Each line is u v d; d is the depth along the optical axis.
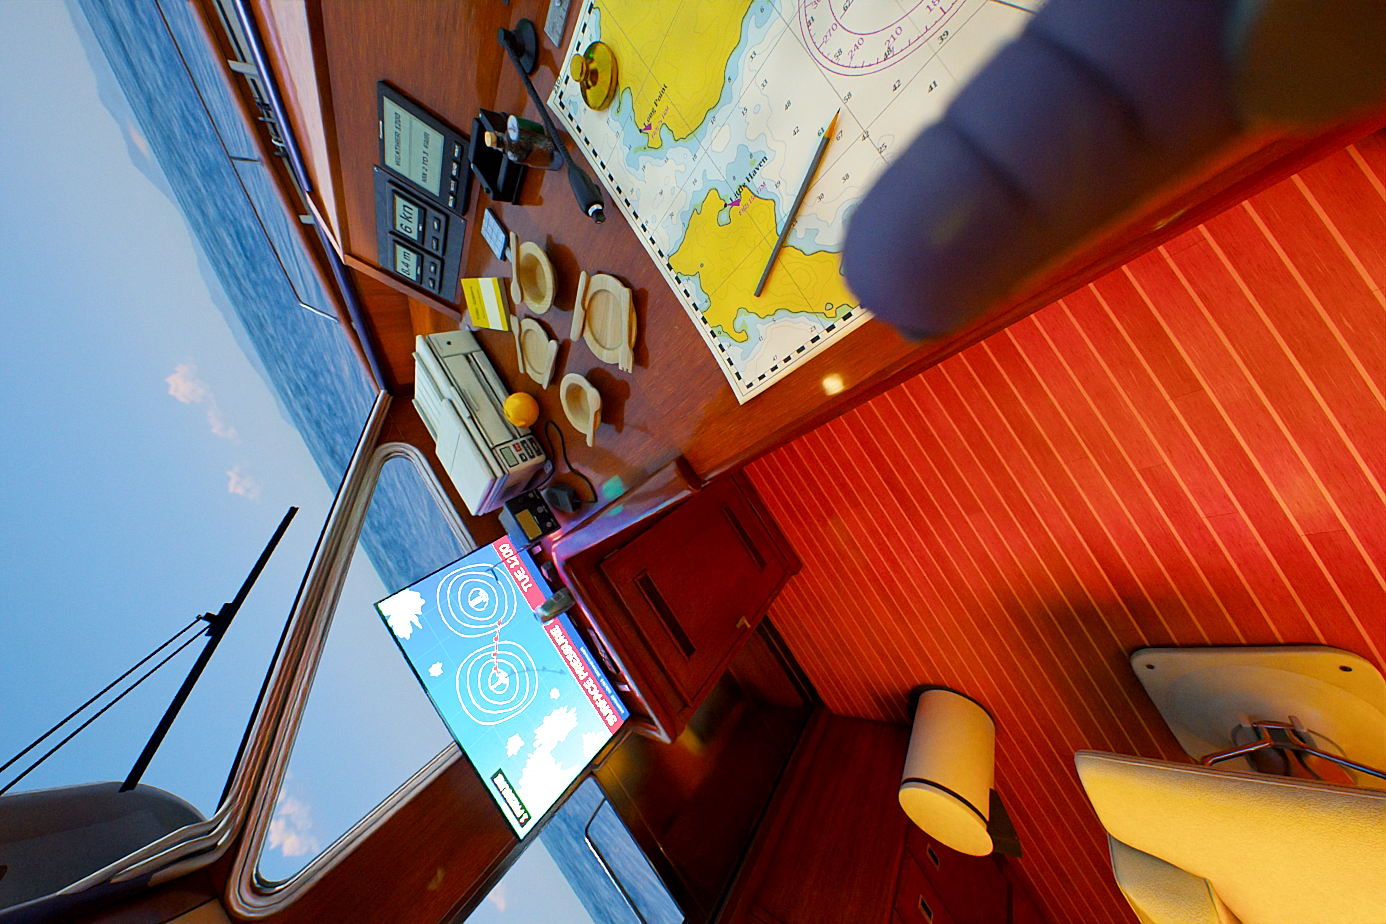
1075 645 1.053
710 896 1.274
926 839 1.250
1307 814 0.480
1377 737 0.703
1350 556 0.678
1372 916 0.436
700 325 0.453
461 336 0.844
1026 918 1.383
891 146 0.274
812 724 1.802
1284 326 0.638
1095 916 1.327
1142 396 0.790
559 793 0.951
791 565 1.584
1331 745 0.705
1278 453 0.694
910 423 1.130
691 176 0.386
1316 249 0.588
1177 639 0.897
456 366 0.805
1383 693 0.686
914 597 1.337
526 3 0.433
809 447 1.389
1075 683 1.089
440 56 0.495
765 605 1.376
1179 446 0.780
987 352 0.943
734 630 1.253
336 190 0.661
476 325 0.828
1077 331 0.820
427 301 0.860
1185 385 0.743
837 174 0.304
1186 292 0.698
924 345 0.312
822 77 0.284
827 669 1.771
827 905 1.153
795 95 0.300
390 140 0.578
